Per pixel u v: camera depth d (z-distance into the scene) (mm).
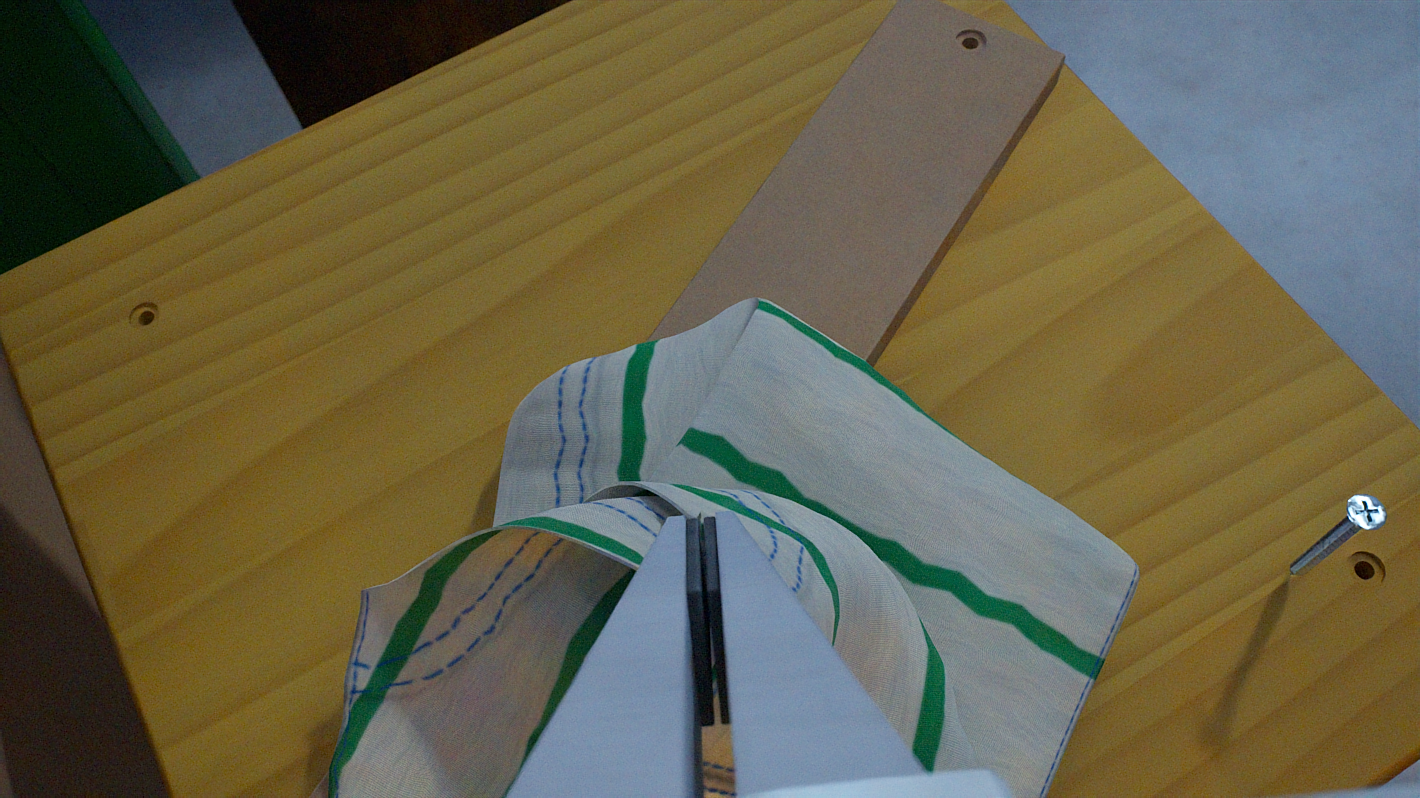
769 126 337
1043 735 253
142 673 278
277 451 301
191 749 269
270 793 264
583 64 350
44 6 592
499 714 251
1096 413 294
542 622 246
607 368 276
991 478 272
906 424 272
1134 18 891
